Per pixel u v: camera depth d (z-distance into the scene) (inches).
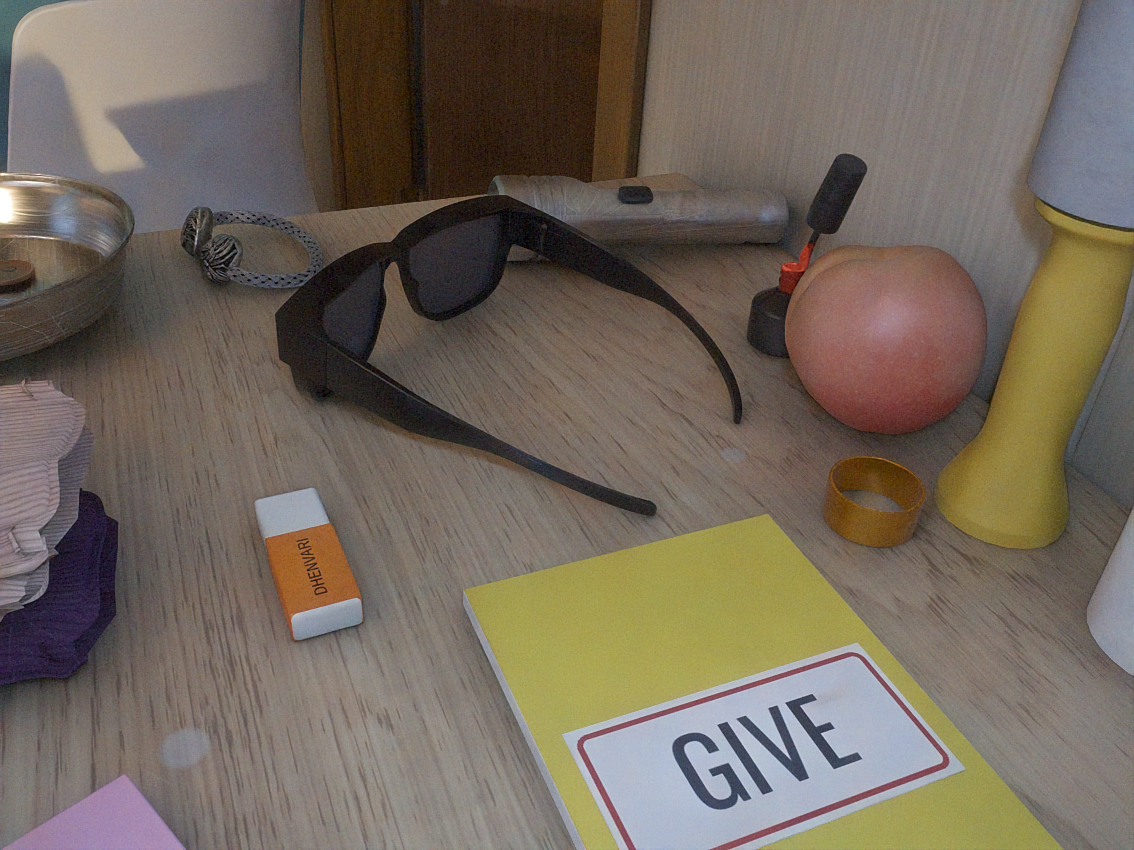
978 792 10.95
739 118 24.30
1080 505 15.61
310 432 16.23
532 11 67.59
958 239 18.46
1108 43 11.22
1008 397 14.11
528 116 71.51
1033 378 13.69
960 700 12.34
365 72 67.36
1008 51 16.67
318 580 12.82
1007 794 10.94
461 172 72.03
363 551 14.01
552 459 15.94
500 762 11.30
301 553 13.21
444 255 18.61
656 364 18.44
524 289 20.59
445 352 18.44
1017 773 11.50
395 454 15.86
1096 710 12.31
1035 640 13.22
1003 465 14.48
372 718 11.71
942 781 11.04
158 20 27.21
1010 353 14.00
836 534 14.77
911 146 19.14
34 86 26.43
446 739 11.52
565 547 14.27
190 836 10.39
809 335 15.80
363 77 67.48
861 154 20.48
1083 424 16.65
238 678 12.09
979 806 10.80
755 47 23.17
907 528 14.51
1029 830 10.59
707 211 21.74
